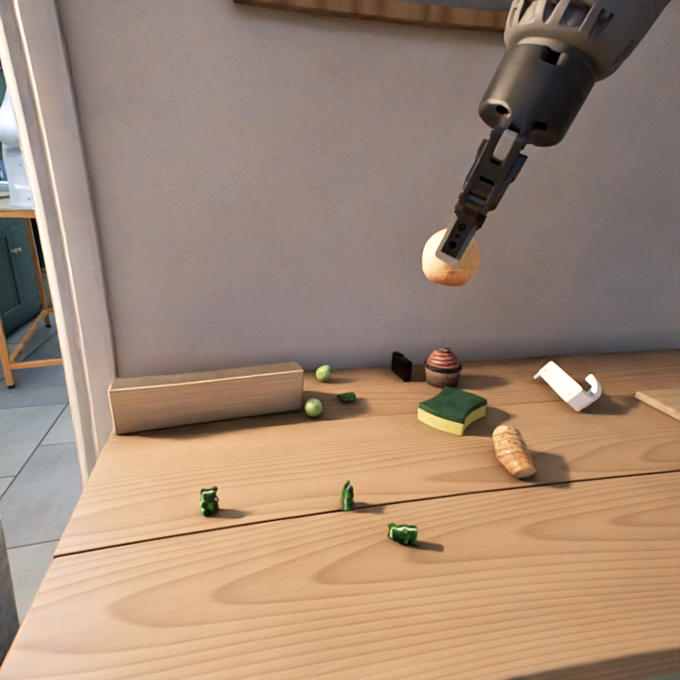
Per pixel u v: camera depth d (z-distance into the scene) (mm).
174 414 636
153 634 363
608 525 488
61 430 2132
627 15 344
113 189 700
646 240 942
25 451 1976
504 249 877
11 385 2517
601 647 365
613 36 349
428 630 369
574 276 931
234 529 463
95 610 382
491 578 417
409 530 445
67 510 1642
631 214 916
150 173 704
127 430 625
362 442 618
